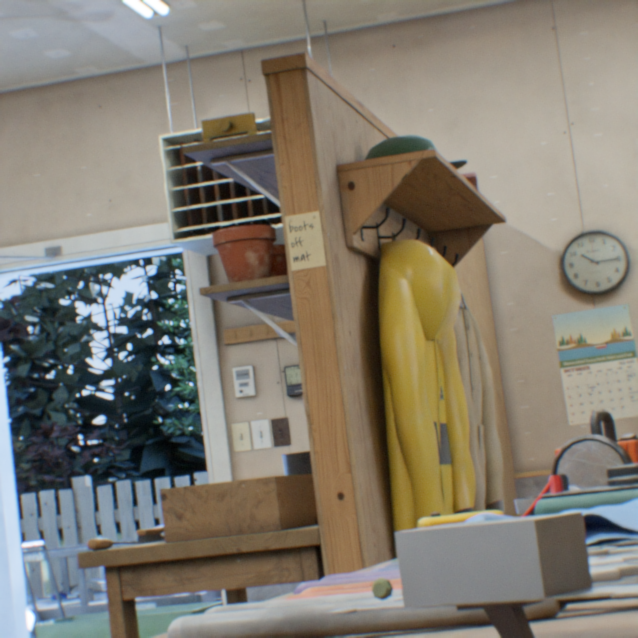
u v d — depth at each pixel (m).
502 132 6.343
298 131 3.821
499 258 6.309
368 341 4.056
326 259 3.786
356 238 4.002
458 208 4.722
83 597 8.522
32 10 5.820
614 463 1.655
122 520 10.414
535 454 6.220
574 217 6.251
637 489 1.126
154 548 3.836
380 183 3.961
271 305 4.238
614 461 1.655
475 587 0.502
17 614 6.761
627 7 6.262
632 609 0.597
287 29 6.409
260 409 6.496
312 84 3.869
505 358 6.275
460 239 5.101
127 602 3.909
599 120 6.255
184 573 3.850
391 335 3.946
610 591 0.488
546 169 6.291
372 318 4.141
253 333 6.508
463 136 6.379
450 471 4.293
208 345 6.532
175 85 6.685
